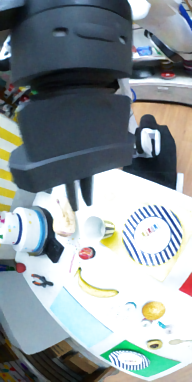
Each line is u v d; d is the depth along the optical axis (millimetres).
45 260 567
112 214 442
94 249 439
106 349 265
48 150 81
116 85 413
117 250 397
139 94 1276
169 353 145
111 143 101
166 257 301
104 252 423
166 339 192
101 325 325
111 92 73
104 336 298
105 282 386
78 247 485
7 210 651
